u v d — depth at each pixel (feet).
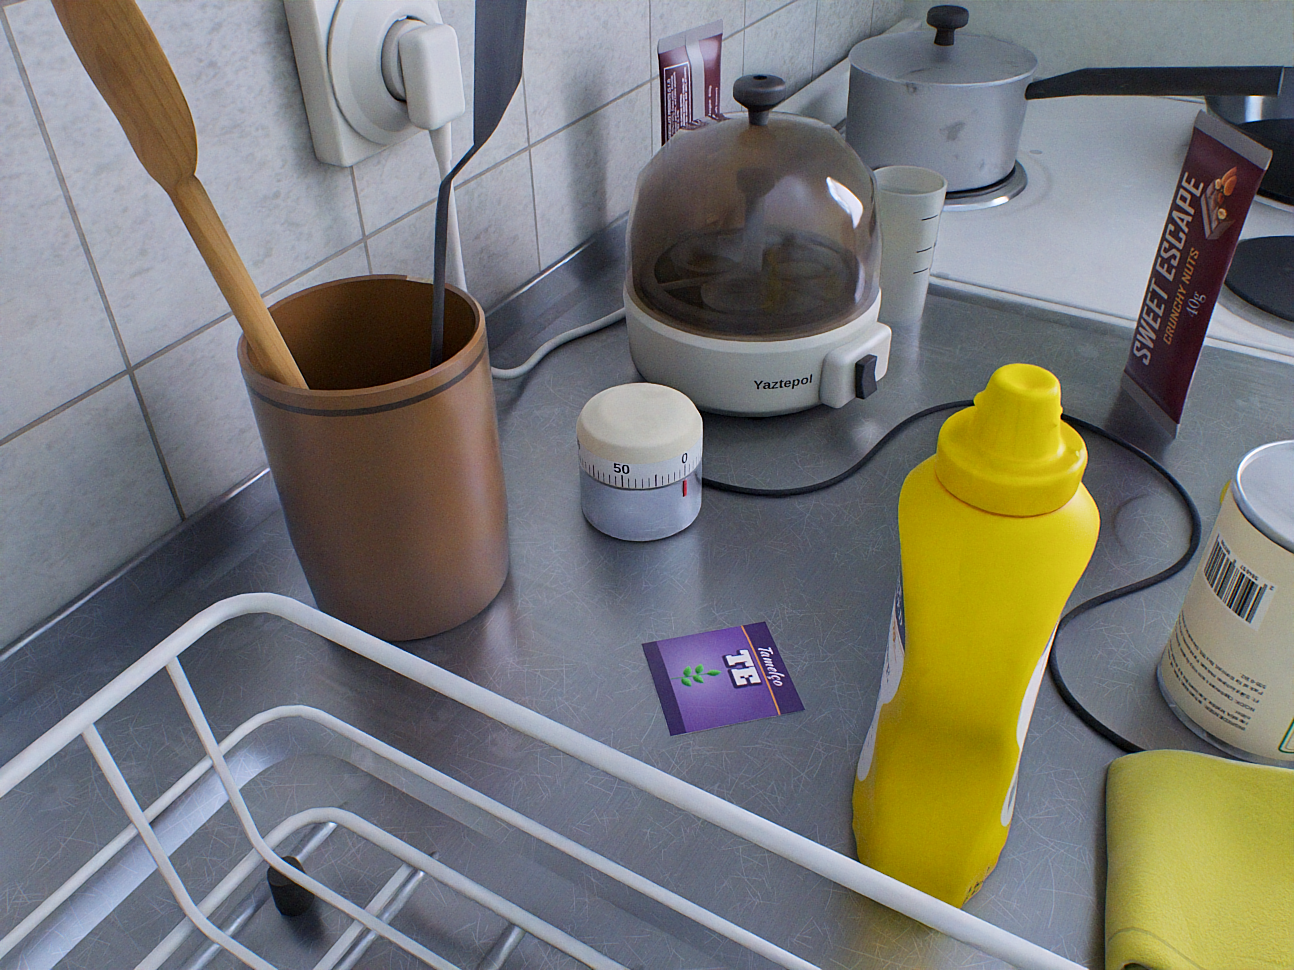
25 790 1.402
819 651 1.563
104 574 1.599
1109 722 1.446
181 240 1.541
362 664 1.566
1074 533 0.992
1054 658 1.525
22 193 1.321
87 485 1.528
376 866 1.325
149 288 1.519
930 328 2.296
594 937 1.245
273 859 1.236
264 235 1.669
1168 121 3.283
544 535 1.786
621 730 1.458
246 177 1.606
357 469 1.384
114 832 1.348
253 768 1.442
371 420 1.342
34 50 1.281
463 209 2.069
